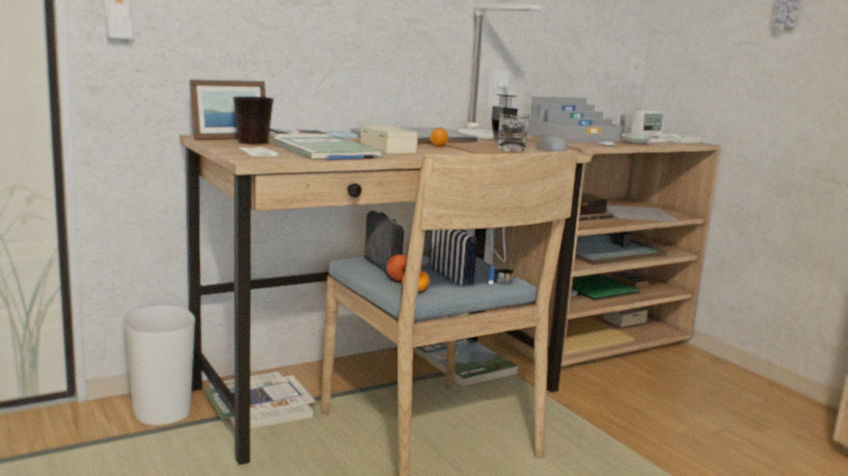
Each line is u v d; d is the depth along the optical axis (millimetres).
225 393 1873
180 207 2066
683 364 2547
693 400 2281
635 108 2851
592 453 1943
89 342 2027
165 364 1906
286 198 1683
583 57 2664
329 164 1704
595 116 2515
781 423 2167
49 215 1926
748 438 2069
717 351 2631
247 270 1685
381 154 1864
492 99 2499
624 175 2880
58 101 1896
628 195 2904
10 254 1901
